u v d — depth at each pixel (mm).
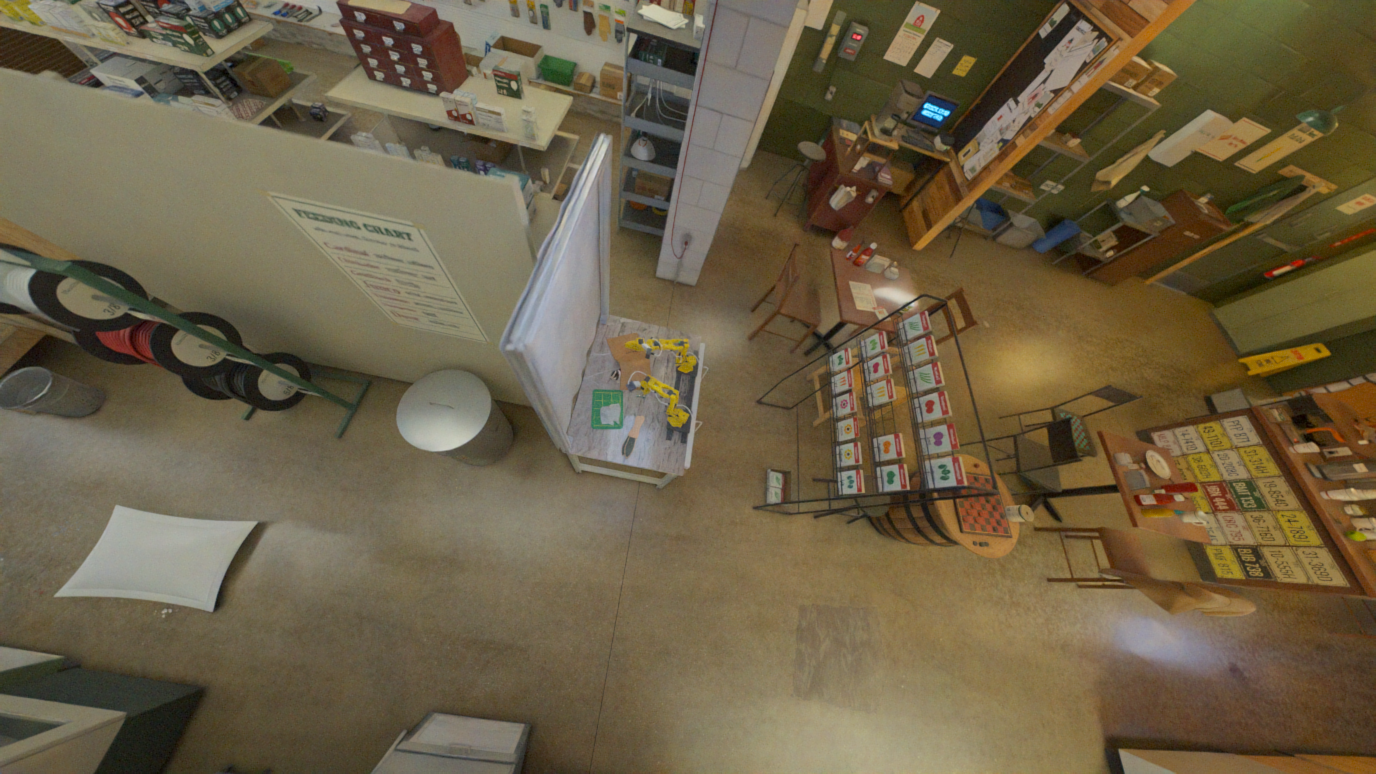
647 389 1629
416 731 1505
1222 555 2790
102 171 899
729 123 1843
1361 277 3754
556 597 1983
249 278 1336
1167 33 2751
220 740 1486
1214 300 5078
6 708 1142
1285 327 4229
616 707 1821
